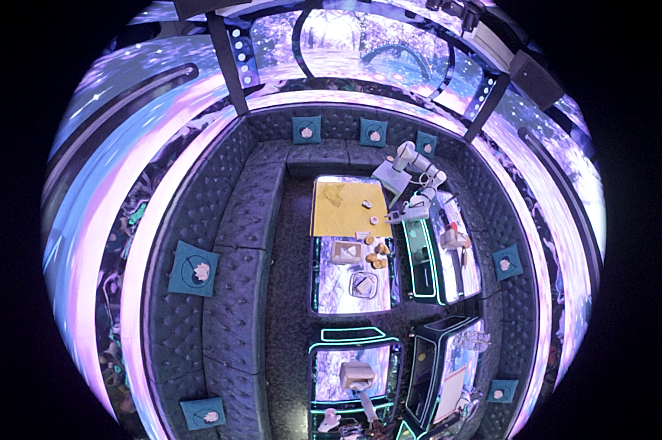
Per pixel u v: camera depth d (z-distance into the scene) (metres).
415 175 1.690
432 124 1.444
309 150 1.724
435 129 1.451
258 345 0.834
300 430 0.511
